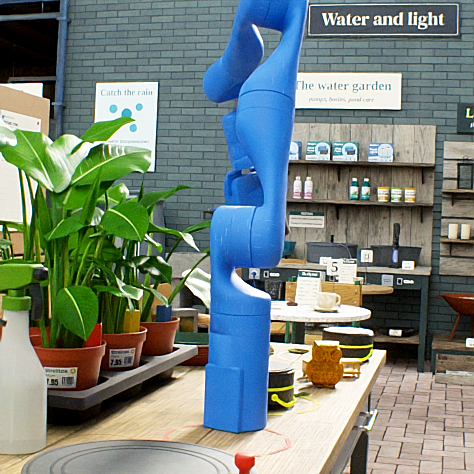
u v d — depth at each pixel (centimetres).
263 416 123.7
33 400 105.0
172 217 744.1
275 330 495.1
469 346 612.0
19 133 137.5
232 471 90.4
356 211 700.9
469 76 678.8
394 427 453.5
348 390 155.2
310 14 710.8
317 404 142.3
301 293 378.8
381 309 698.0
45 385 107.2
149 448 97.9
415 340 630.3
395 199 677.7
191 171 739.6
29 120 214.6
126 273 142.0
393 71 694.7
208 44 735.3
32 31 903.7
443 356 611.2
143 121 749.3
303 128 712.0
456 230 669.3
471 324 660.0
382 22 695.3
